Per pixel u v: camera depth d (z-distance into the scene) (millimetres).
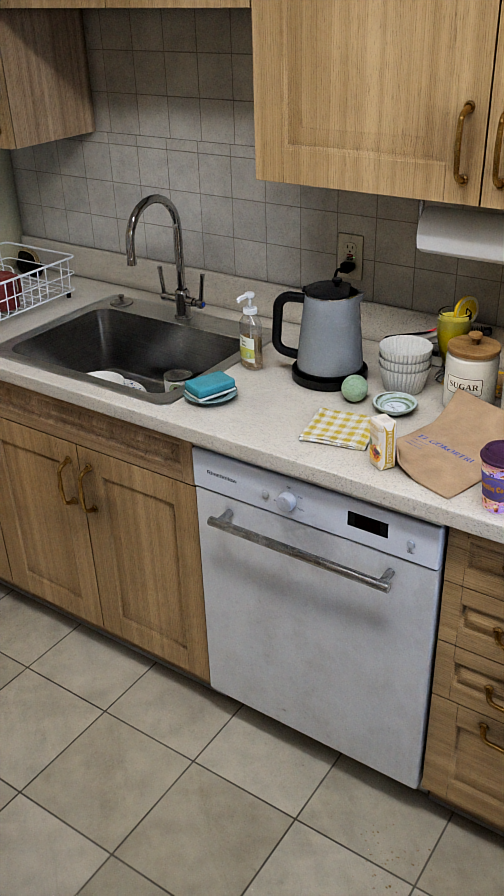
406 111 1554
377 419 1588
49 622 2617
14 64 2127
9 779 2111
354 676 1877
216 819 1995
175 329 2323
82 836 1966
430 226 1711
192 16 2078
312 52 1608
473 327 1995
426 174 1583
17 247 2780
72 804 2042
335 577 1775
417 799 2028
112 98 2328
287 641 1957
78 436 2095
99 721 2266
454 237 1688
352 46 1559
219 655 2135
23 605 2691
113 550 2233
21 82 2159
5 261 2753
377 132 1603
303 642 1926
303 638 1920
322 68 1610
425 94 1521
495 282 1930
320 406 1859
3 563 2595
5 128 2164
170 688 2363
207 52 2097
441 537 1569
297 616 1899
